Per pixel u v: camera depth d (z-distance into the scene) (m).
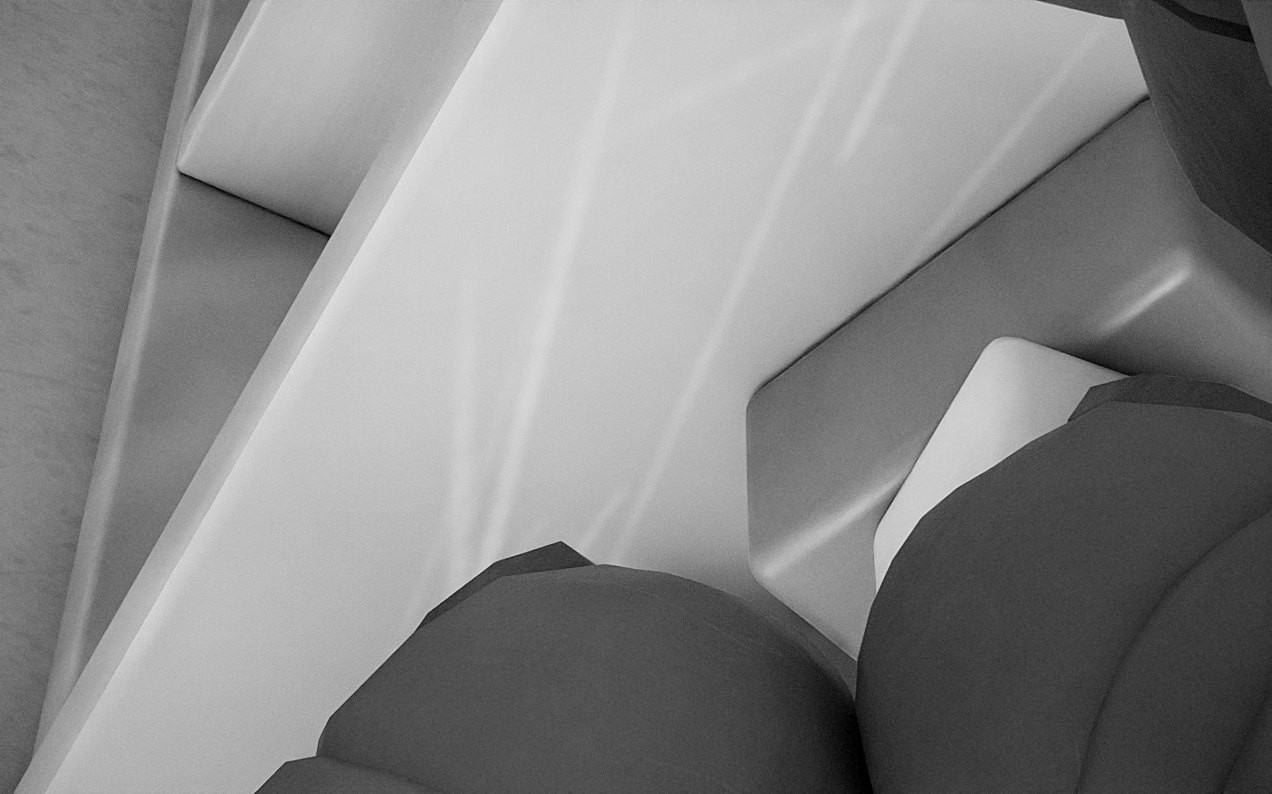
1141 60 0.061
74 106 0.837
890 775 0.091
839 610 0.472
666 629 0.093
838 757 0.094
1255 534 0.086
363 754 0.094
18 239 0.789
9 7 0.853
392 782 0.091
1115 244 0.447
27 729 0.680
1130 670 0.085
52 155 0.818
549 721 0.091
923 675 0.090
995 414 0.428
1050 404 0.430
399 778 0.092
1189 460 0.090
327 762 0.095
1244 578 0.085
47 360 0.764
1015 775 0.087
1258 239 0.059
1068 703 0.086
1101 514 0.088
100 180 0.821
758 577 0.470
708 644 0.093
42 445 0.743
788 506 0.470
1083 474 0.090
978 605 0.089
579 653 0.092
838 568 0.467
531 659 0.093
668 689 0.092
